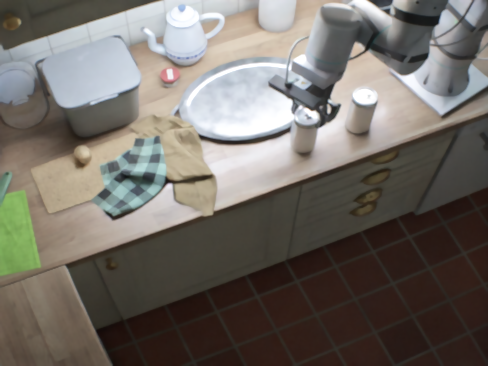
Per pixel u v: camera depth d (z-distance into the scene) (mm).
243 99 2160
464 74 2109
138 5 1625
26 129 2114
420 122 2138
